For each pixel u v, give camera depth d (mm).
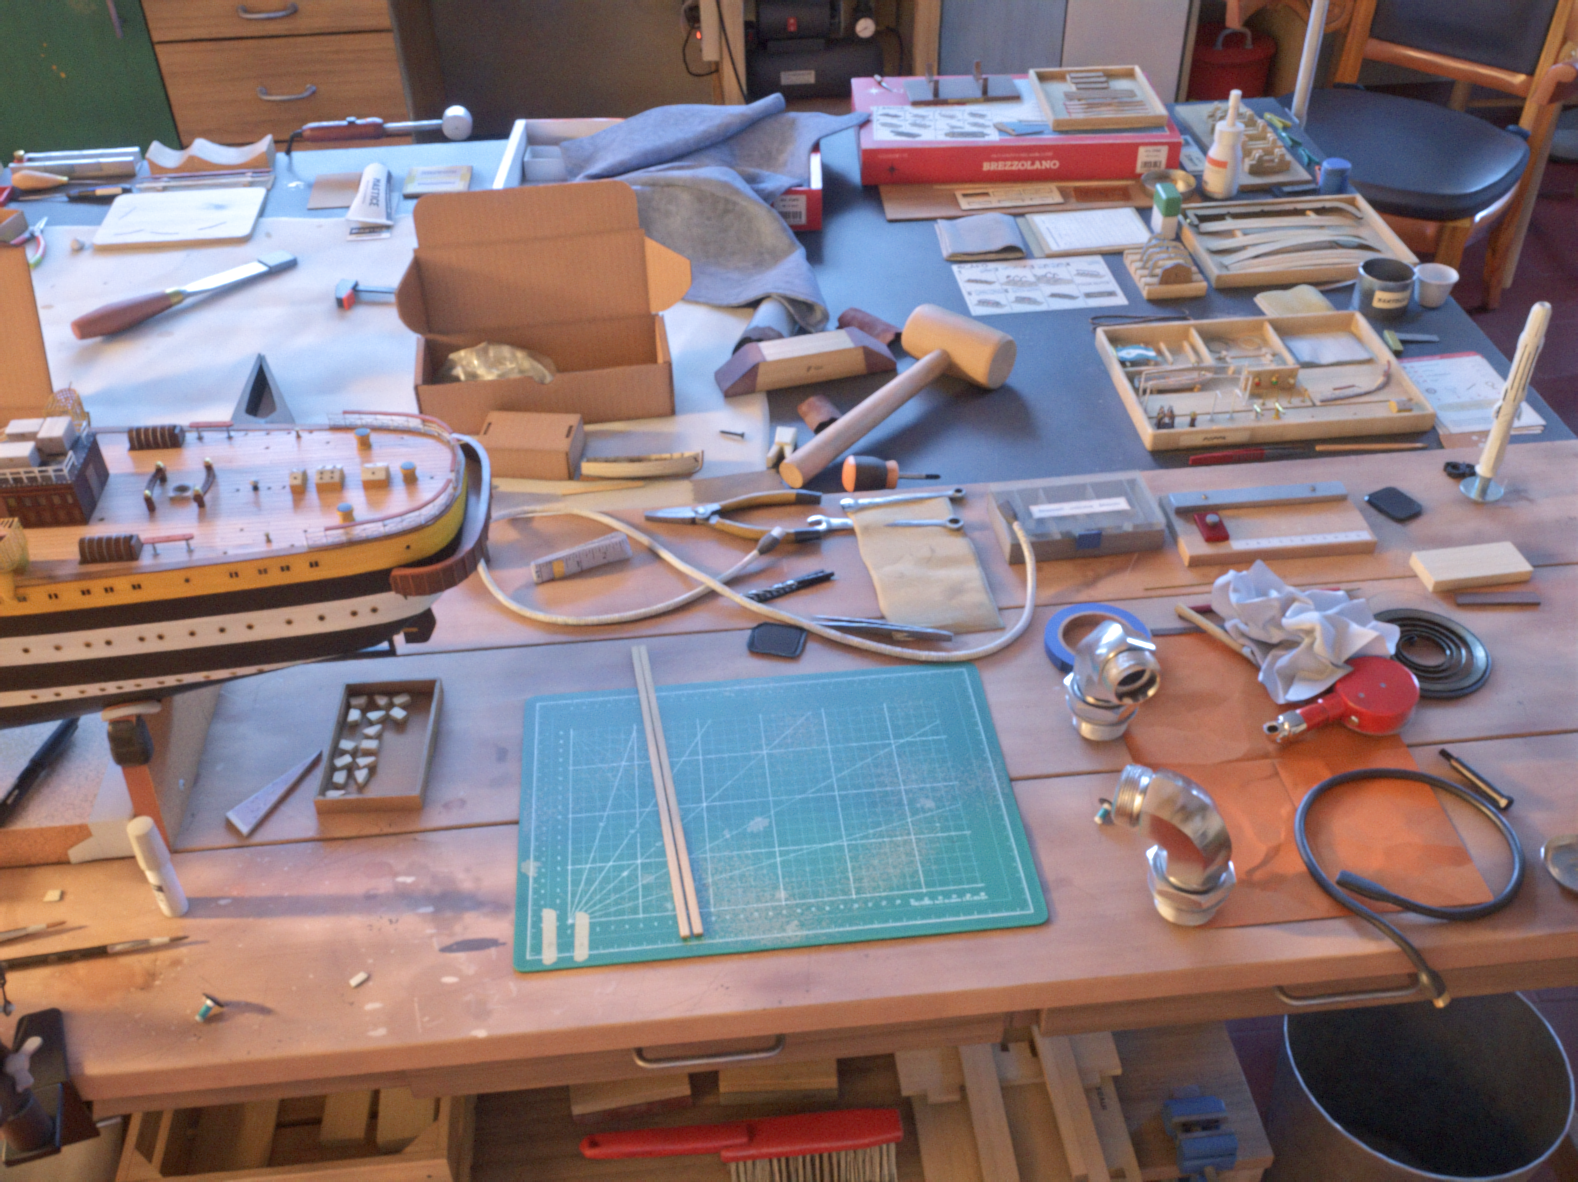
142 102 3003
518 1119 1418
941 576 1315
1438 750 1156
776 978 1006
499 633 1277
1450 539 1354
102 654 998
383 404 1589
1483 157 2738
